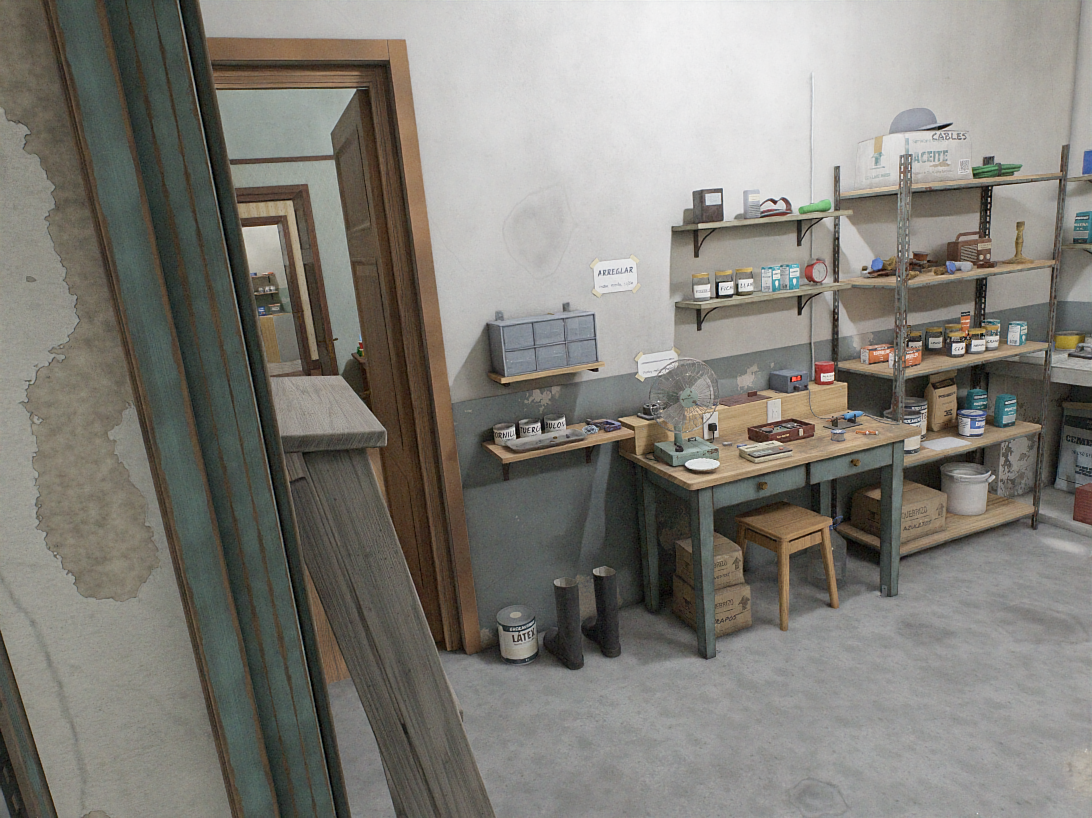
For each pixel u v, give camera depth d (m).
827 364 3.346
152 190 0.581
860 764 2.258
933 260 3.403
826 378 3.361
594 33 2.757
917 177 3.046
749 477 2.776
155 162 0.578
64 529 0.654
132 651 0.697
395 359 2.863
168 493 0.617
